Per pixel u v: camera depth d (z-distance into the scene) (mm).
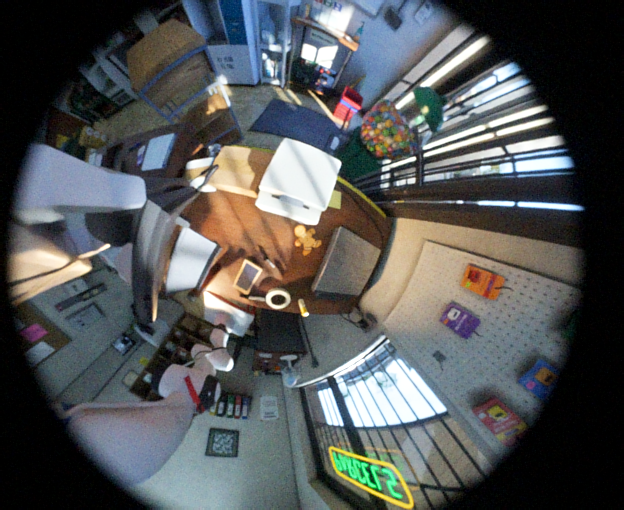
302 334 1212
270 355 800
